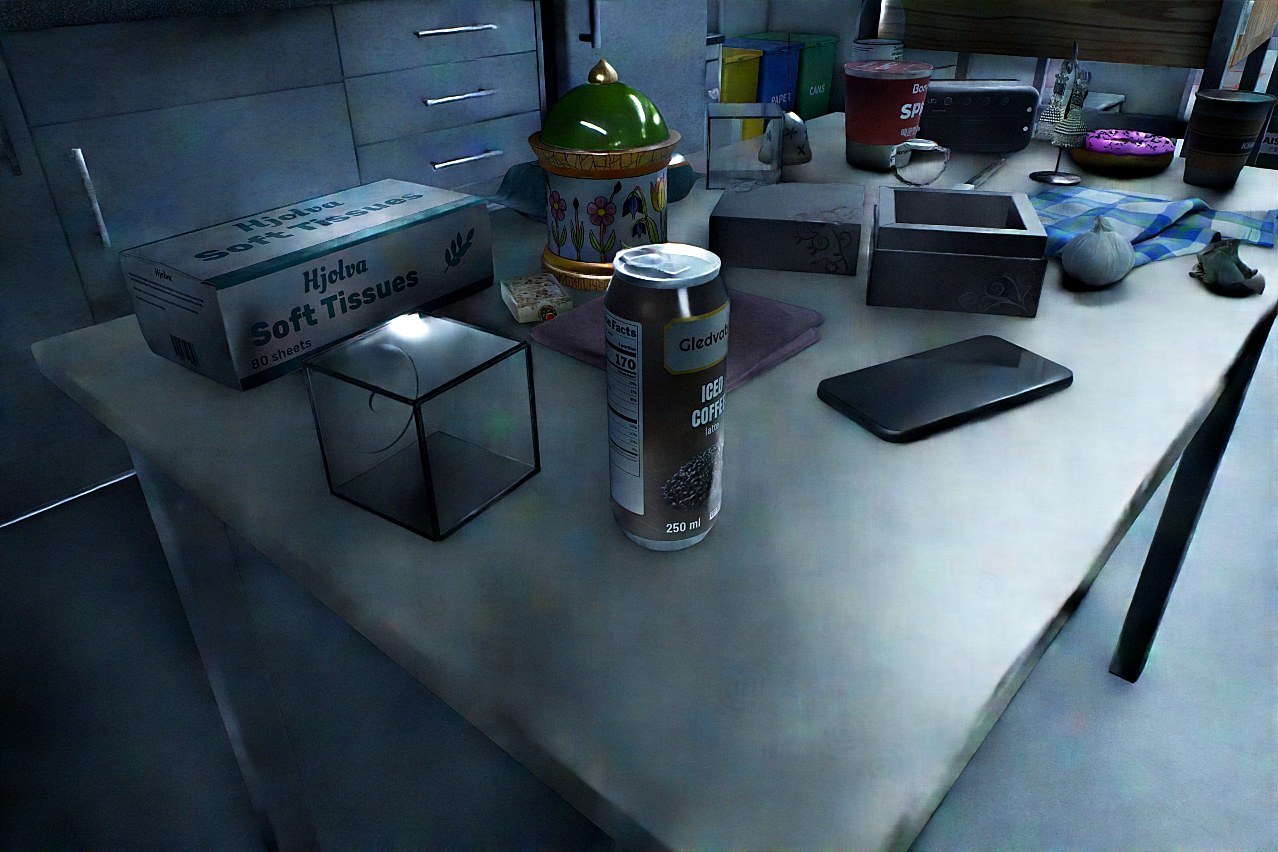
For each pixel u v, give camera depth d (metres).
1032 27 1.246
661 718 0.328
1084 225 0.801
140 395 0.558
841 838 0.284
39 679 1.330
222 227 0.624
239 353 0.548
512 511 0.443
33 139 1.459
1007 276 0.635
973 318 0.646
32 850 1.084
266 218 0.641
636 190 0.677
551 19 2.156
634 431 0.380
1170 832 1.084
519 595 0.388
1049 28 1.234
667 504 0.394
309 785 1.160
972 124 1.067
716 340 0.364
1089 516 0.433
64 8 1.396
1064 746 1.197
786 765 0.309
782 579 0.395
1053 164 1.036
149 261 0.565
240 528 0.461
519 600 0.385
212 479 0.473
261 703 0.804
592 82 0.670
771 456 0.485
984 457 0.481
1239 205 0.883
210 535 0.711
